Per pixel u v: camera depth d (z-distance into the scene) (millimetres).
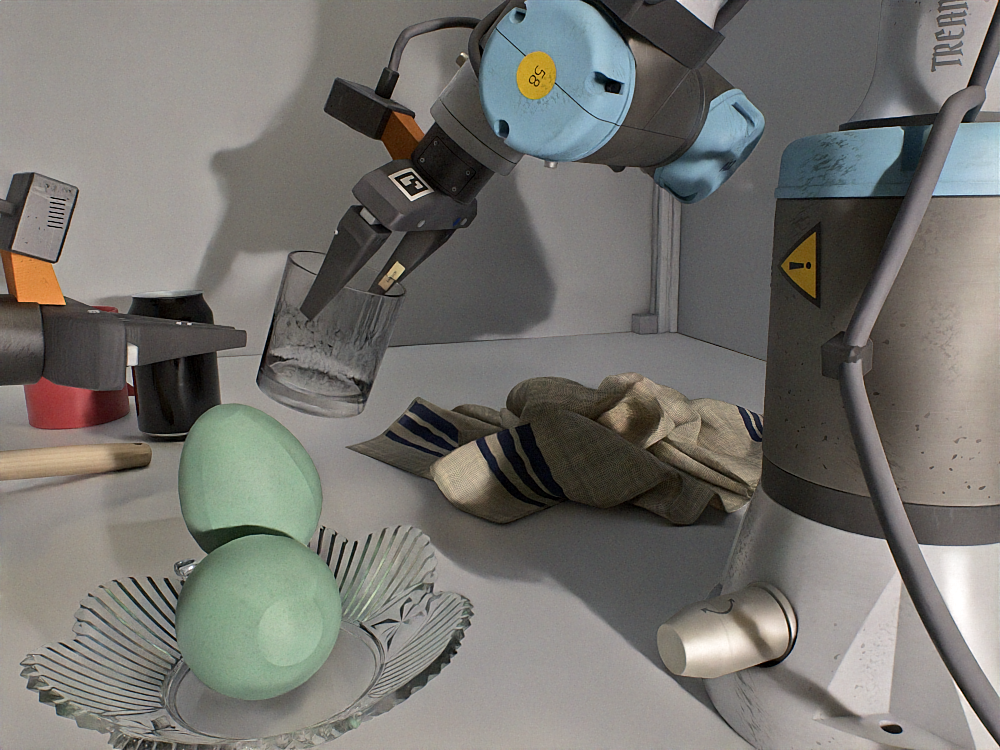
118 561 408
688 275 1057
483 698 291
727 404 589
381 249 992
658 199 1070
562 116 297
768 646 249
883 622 239
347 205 970
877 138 222
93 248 902
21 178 393
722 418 574
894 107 327
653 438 523
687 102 359
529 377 828
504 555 409
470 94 441
